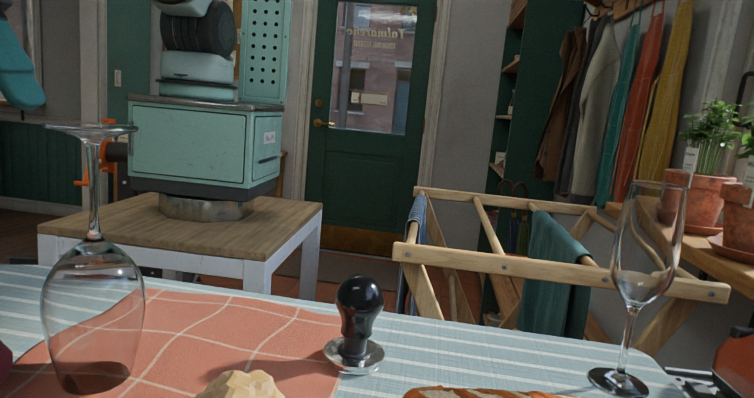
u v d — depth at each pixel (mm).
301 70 3625
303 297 1262
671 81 1361
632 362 558
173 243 817
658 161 1364
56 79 3946
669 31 1515
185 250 817
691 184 983
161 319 557
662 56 1544
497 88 3452
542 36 2538
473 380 490
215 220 964
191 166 928
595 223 1991
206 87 940
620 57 1916
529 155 2650
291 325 573
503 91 3397
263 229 945
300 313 605
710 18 1286
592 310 1910
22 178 4135
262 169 985
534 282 1099
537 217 1148
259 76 1082
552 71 2560
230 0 3615
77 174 4051
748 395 473
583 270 725
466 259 749
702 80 1289
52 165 4072
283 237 904
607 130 1864
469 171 3579
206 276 3080
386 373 489
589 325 1736
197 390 430
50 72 3943
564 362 544
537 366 530
